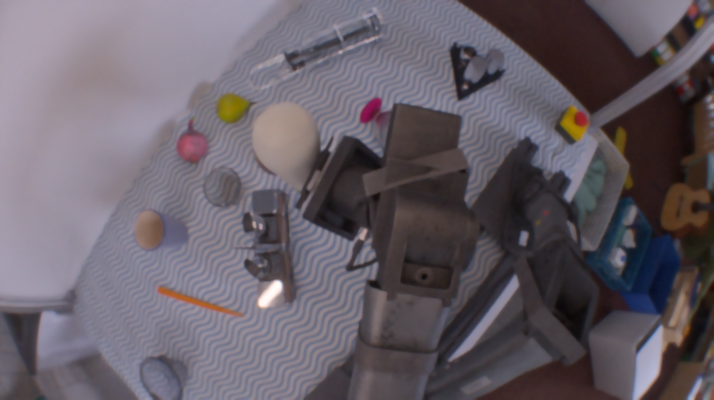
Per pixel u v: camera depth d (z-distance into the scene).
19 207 0.352
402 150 0.276
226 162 0.726
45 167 0.401
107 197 0.651
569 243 0.353
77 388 0.815
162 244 0.579
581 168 0.742
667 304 1.423
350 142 0.356
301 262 0.697
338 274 0.694
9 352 0.349
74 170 0.494
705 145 1.185
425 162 0.271
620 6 1.433
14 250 0.358
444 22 0.791
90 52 0.365
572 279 0.304
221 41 0.661
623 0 1.350
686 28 0.870
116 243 0.692
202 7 0.531
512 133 0.747
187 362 0.655
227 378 0.653
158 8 0.437
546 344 0.274
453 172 0.263
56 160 0.426
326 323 0.679
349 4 0.794
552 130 0.752
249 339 0.669
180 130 0.736
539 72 0.777
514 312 1.433
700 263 0.988
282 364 0.663
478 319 0.644
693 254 1.048
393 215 0.226
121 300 0.671
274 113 0.339
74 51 0.326
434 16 0.793
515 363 0.296
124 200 0.708
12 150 0.276
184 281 0.684
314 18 0.785
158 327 0.665
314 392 0.611
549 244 0.347
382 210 0.273
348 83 0.757
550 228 0.403
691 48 0.234
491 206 0.673
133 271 0.683
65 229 0.545
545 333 0.267
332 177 0.353
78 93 0.396
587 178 1.394
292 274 0.693
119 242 0.693
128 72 0.486
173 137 0.733
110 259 0.685
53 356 0.713
